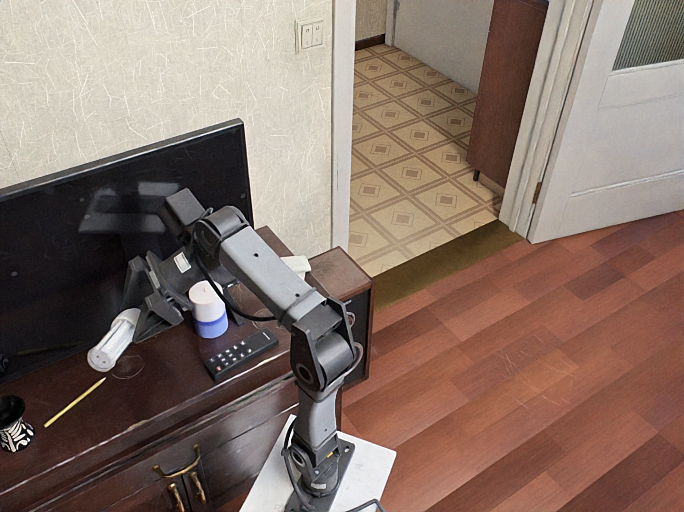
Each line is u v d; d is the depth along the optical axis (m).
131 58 1.300
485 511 1.800
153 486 1.466
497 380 2.137
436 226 2.740
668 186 2.697
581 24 2.082
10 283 1.173
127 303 1.084
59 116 1.285
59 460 1.223
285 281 0.922
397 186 2.955
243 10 1.379
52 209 1.135
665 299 2.433
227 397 1.493
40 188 1.101
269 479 1.206
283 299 0.901
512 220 2.685
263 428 1.593
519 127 2.623
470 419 2.022
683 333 2.306
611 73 2.190
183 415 1.455
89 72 1.268
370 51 4.033
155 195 1.241
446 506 1.808
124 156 1.162
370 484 1.202
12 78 1.195
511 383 2.129
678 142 2.555
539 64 2.282
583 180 2.517
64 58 1.227
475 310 2.375
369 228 2.724
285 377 1.553
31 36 1.173
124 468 1.376
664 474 1.895
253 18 1.403
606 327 2.322
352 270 1.859
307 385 0.939
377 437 1.969
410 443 1.955
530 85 2.353
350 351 0.937
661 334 2.301
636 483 1.871
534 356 2.216
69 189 1.132
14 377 1.302
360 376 2.113
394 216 2.788
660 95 2.331
